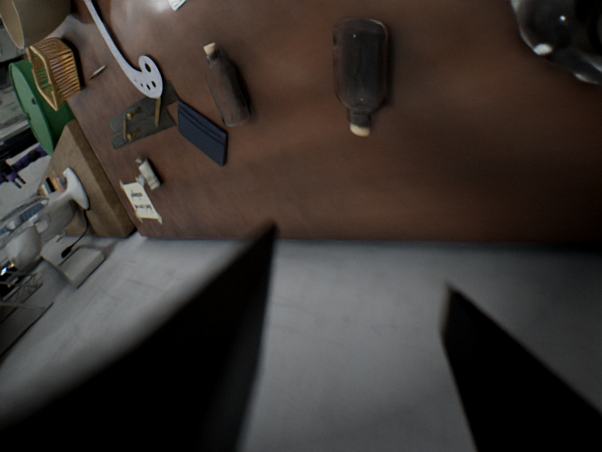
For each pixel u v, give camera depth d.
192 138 0.457
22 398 0.516
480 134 0.203
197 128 0.438
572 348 0.160
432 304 0.222
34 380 0.545
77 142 1.043
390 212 0.268
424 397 0.182
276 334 0.289
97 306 0.649
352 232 0.305
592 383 0.146
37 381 0.533
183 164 0.521
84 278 0.882
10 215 1.116
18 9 0.533
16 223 1.065
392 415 0.184
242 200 0.427
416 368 0.196
